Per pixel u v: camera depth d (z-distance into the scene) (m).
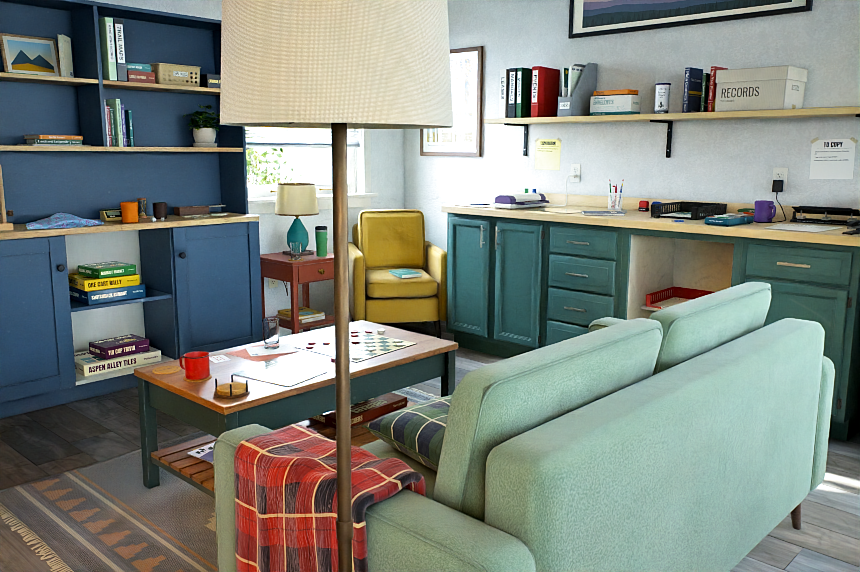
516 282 4.343
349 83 0.903
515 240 4.312
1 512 2.638
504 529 1.331
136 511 2.635
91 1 3.645
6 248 3.411
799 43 3.724
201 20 4.060
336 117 0.905
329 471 1.512
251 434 1.742
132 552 2.372
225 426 2.374
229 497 1.718
